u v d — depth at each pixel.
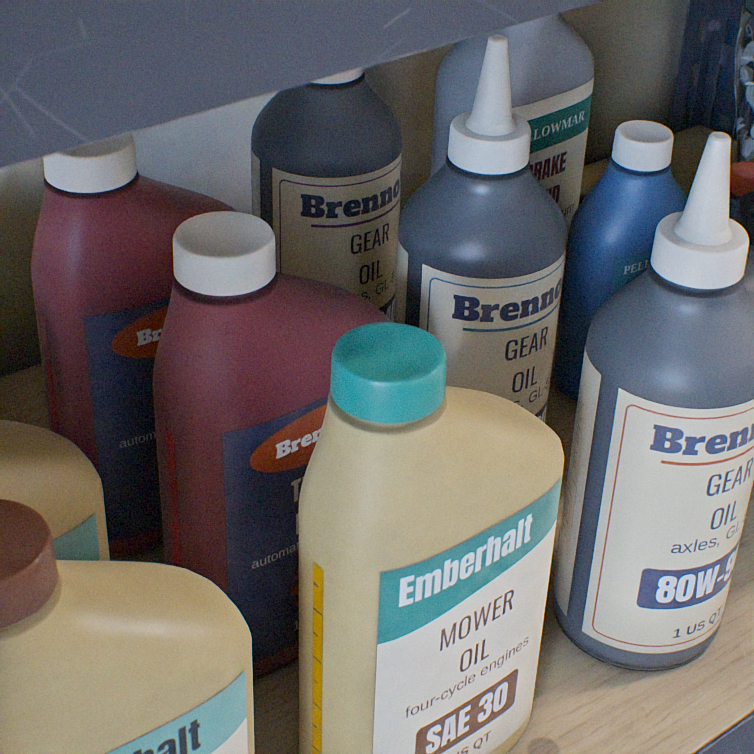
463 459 0.513
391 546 0.510
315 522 0.519
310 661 0.561
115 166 0.623
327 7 0.312
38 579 0.406
